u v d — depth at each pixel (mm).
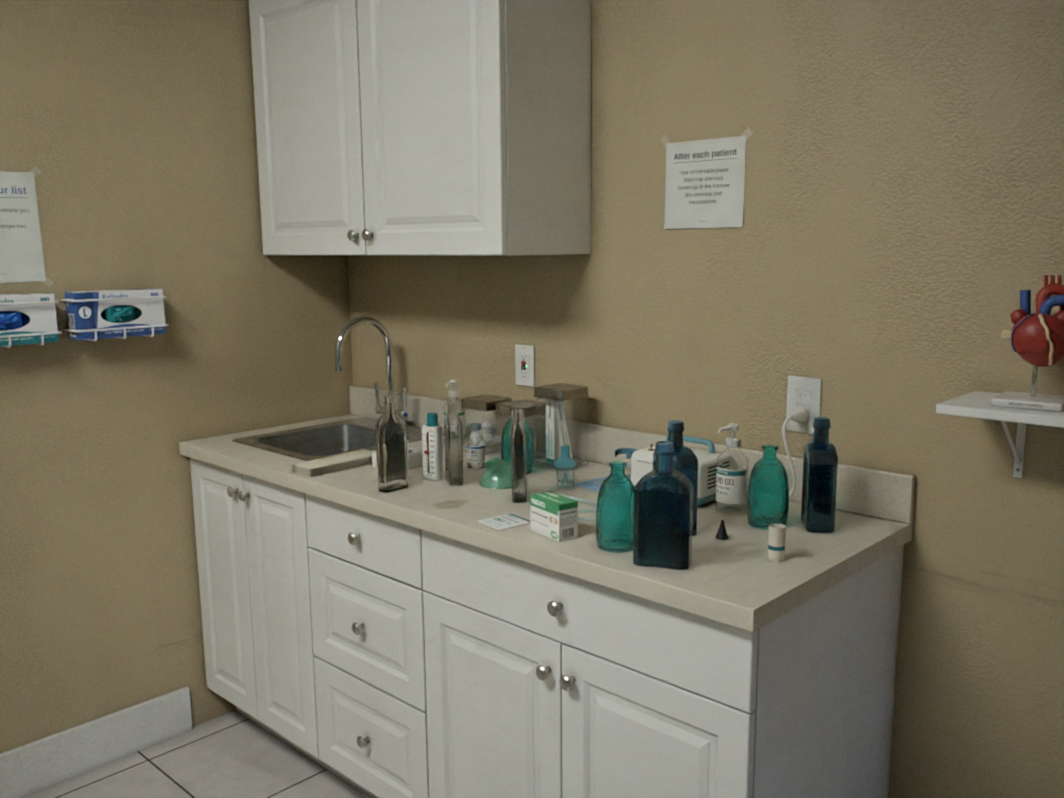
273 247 2869
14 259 2414
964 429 1839
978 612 1867
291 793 2575
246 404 2946
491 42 2130
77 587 2627
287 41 2678
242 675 2782
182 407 2793
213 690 2917
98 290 2577
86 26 2477
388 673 2246
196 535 2857
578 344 2500
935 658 1940
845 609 1771
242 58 2805
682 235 2229
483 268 2713
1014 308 1747
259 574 2620
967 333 1811
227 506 2697
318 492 2302
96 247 2560
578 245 2388
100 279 2577
